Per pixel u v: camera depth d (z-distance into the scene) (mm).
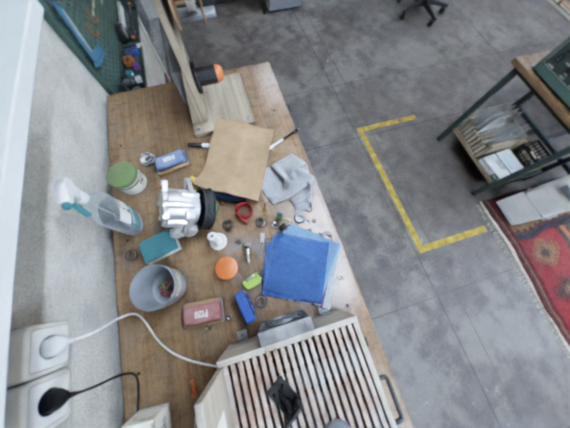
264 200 664
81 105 675
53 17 616
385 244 1534
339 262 605
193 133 743
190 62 614
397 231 1566
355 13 2387
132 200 660
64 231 496
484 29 2331
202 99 733
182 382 509
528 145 1613
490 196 1666
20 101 245
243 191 643
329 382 405
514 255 1511
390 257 1505
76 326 460
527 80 1158
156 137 736
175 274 522
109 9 1034
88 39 776
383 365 525
